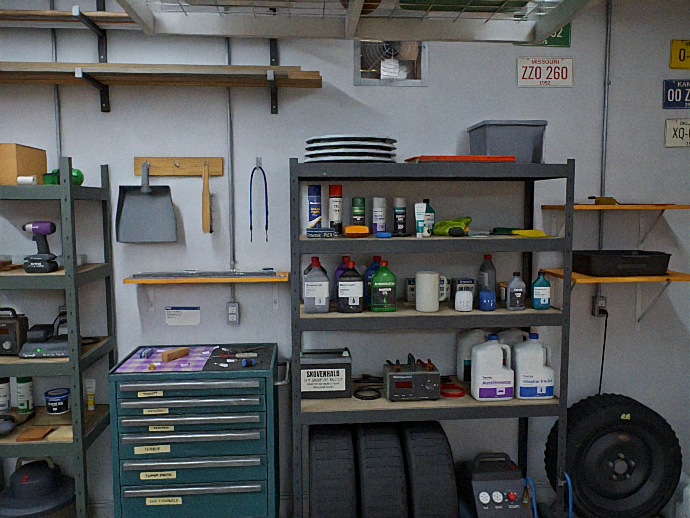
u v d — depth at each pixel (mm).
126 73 2412
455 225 2572
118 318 2786
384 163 2349
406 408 2457
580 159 2900
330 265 2847
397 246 2385
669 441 2701
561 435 2521
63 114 2678
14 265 2464
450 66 2804
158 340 2812
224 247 2796
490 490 2608
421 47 2781
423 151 2832
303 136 2777
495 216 2892
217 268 2803
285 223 2809
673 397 3063
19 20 2482
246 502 2428
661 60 2887
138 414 2356
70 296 2276
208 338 2831
